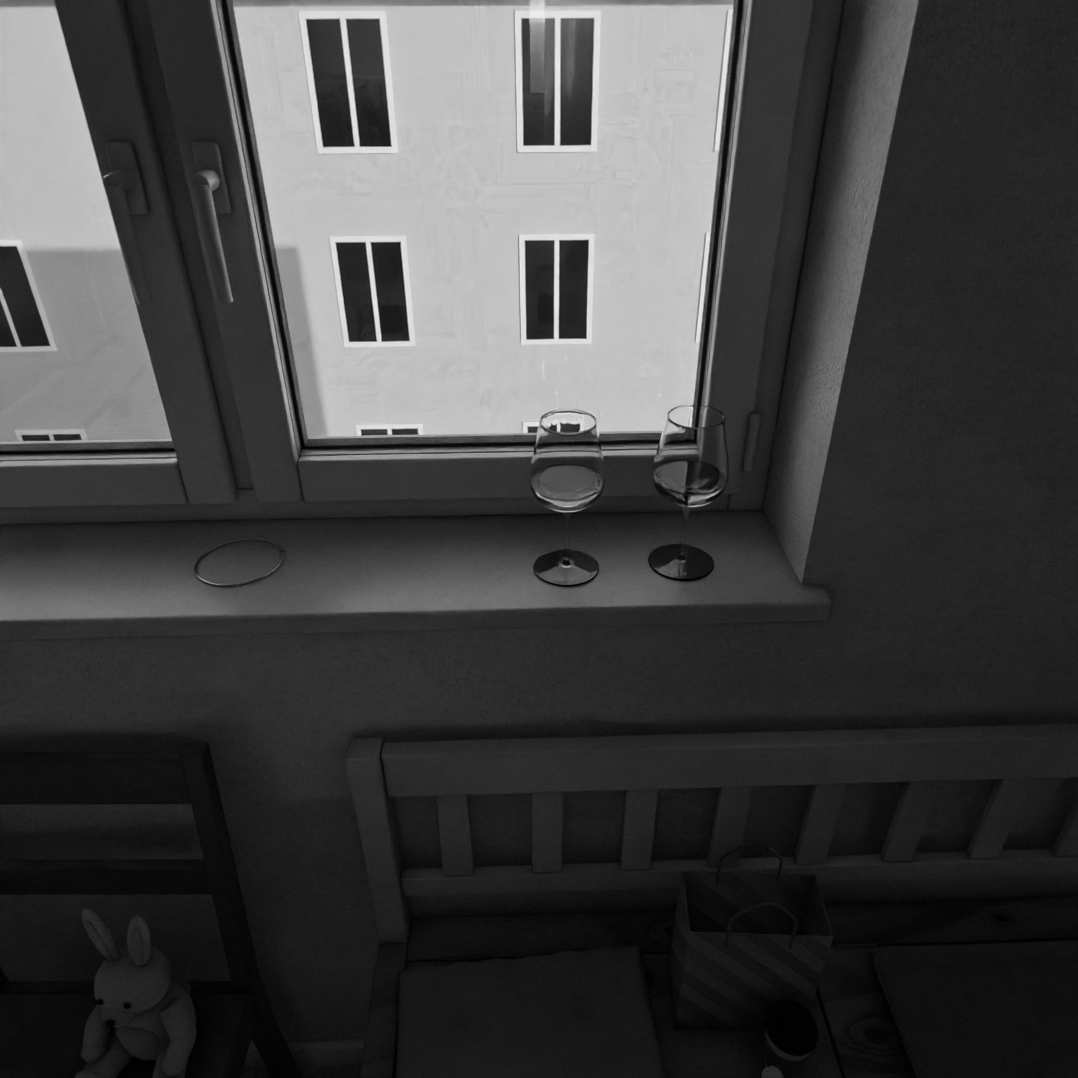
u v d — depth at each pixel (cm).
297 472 107.0
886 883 132.6
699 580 100.7
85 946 134.4
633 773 109.3
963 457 91.4
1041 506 95.2
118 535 109.8
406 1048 110.9
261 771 114.1
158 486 107.1
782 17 81.6
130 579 101.2
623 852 119.3
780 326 100.7
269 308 96.2
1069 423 89.6
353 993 144.4
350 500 109.2
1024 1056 112.6
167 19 80.0
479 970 119.7
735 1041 114.6
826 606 96.9
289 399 103.7
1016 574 100.3
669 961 122.0
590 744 107.6
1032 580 100.9
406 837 122.6
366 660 104.1
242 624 95.4
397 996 120.0
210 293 96.3
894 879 124.2
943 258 79.6
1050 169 75.6
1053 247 79.4
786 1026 106.1
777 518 108.8
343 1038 151.9
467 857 118.7
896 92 72.5
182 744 110.8
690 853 126.9
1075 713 113.4
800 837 119.8
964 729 109.7
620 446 109.3
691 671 106.9
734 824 116.8
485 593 98.6
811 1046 104.6
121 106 83.8
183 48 81.3
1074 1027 115.8
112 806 116.9
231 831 120.6
